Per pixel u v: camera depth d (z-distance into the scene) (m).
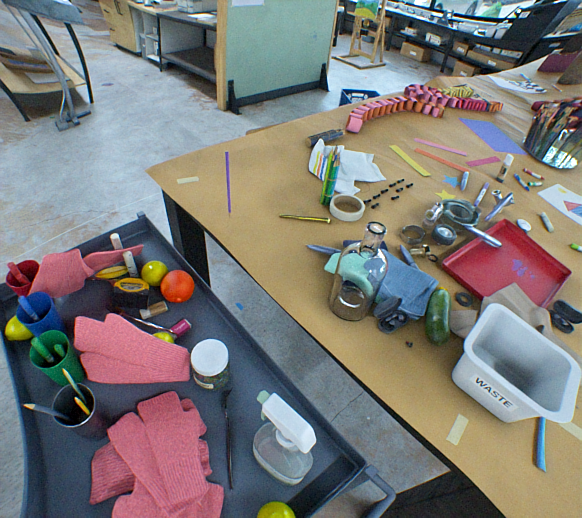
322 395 1.488
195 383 0.659
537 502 0.482
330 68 4.739
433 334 0.642
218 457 0.568
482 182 1.134
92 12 7.054
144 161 2.644
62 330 0.672
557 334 0.704
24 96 3.483
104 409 0.559
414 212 0.969
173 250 0.854
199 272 1.324
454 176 1.137
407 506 0.771
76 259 0.645
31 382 0.606
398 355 0.645
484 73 5.233
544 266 0.859
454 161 1.215
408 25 6.072
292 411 0.408
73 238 2.000
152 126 3.065
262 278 0.758
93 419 0.505
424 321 0.706
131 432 0.555
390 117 1.431
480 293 0.745
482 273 0.816
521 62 4.512
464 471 0.503
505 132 1.528
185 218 1.110
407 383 0.607
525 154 1.383
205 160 1.060
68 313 0.732
